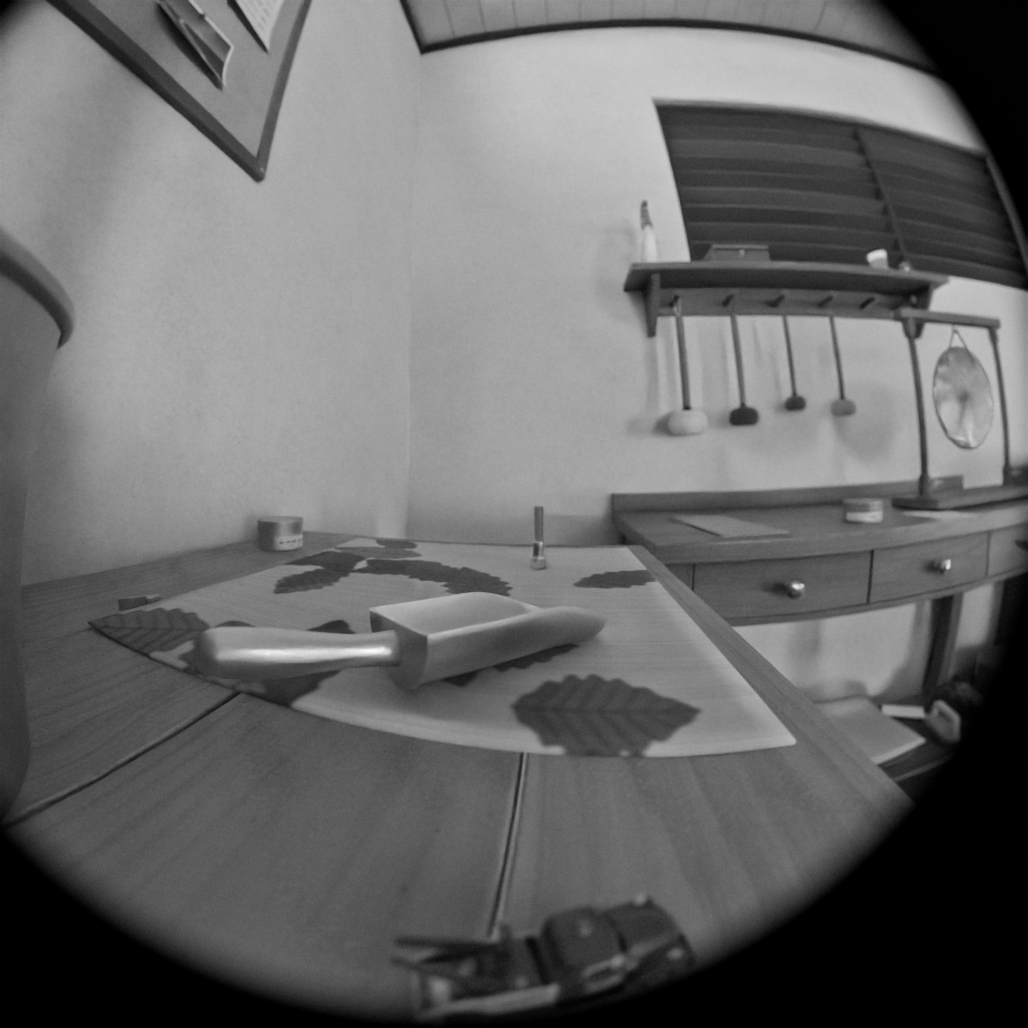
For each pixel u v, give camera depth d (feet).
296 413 2.266
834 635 2.838
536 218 4.007
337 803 0.332
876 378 2.971
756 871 0.187
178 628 0.696
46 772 0.257
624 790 0.338
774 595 1.839
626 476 3.549
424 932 0.185
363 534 3.055
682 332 3.330
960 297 2.666
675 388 3.512
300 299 2.300
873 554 1.690
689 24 3.692
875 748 1.697
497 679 0.608
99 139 0.997
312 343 2.434
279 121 1.976
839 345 3.109
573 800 0.334
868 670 2.659
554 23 4.163
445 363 4.088
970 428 1.870
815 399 3.145
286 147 2.069
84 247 1.026
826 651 2.838
